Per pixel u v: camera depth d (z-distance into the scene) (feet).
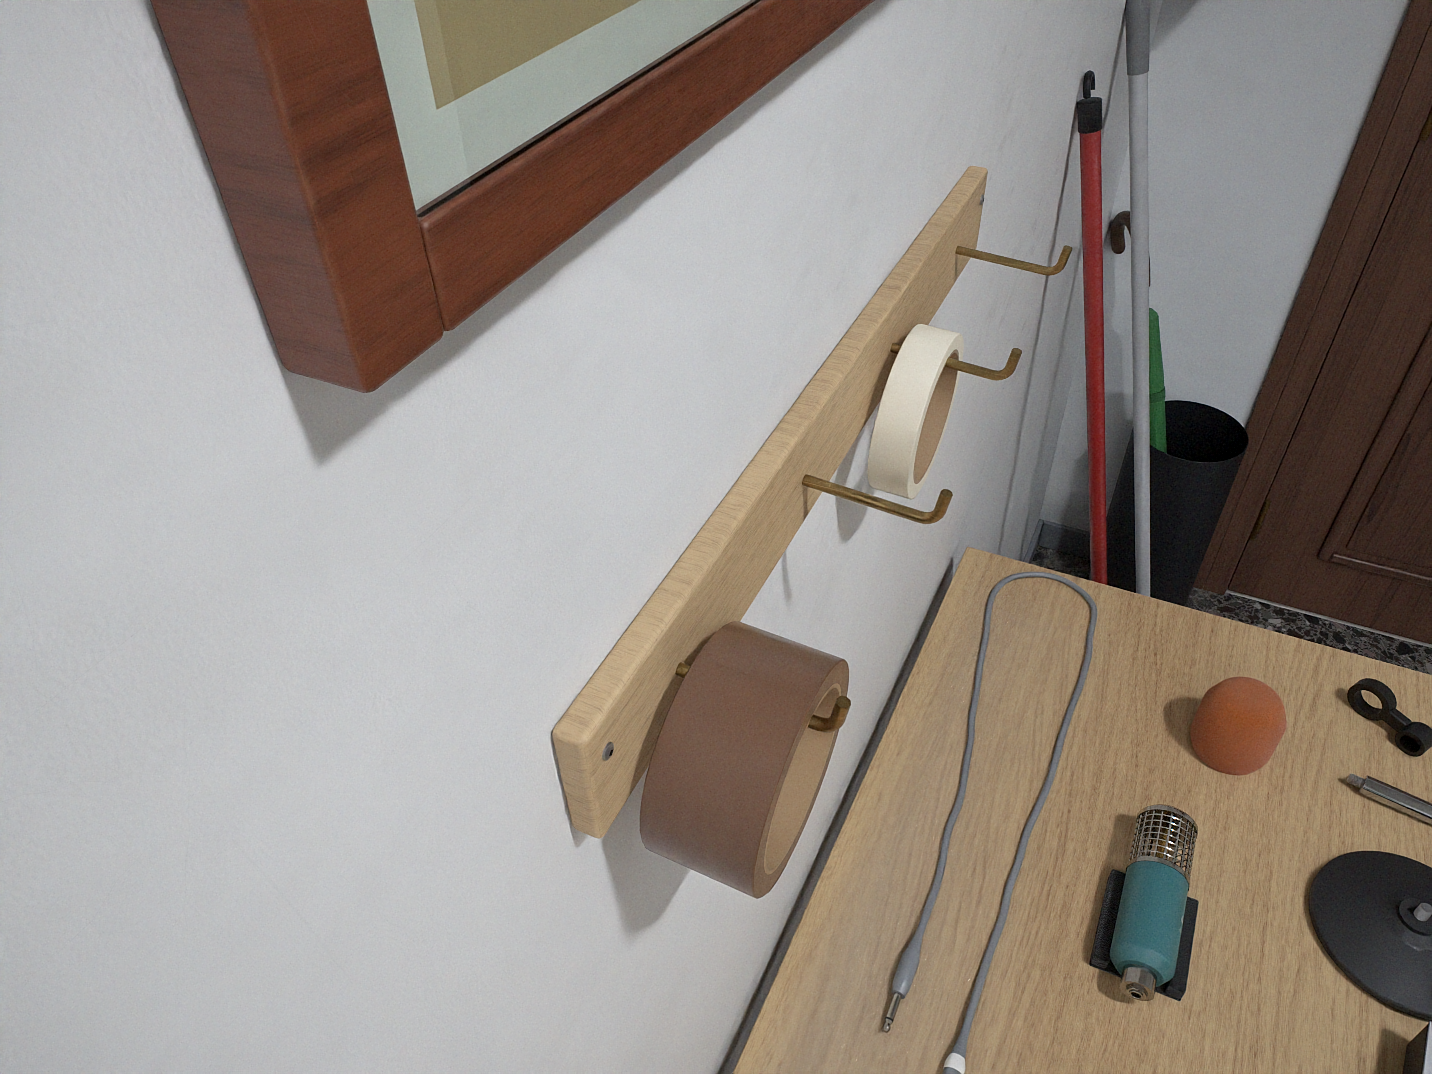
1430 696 3.136
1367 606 6.990
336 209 0.554
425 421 0.787
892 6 1.508
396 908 0.941
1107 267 6.337
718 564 1.345
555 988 1.355
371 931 0.913
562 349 0.938
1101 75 3.920
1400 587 6.798
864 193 1.631
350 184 0.558
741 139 1.162
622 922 1.529
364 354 0.604
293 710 0.740
